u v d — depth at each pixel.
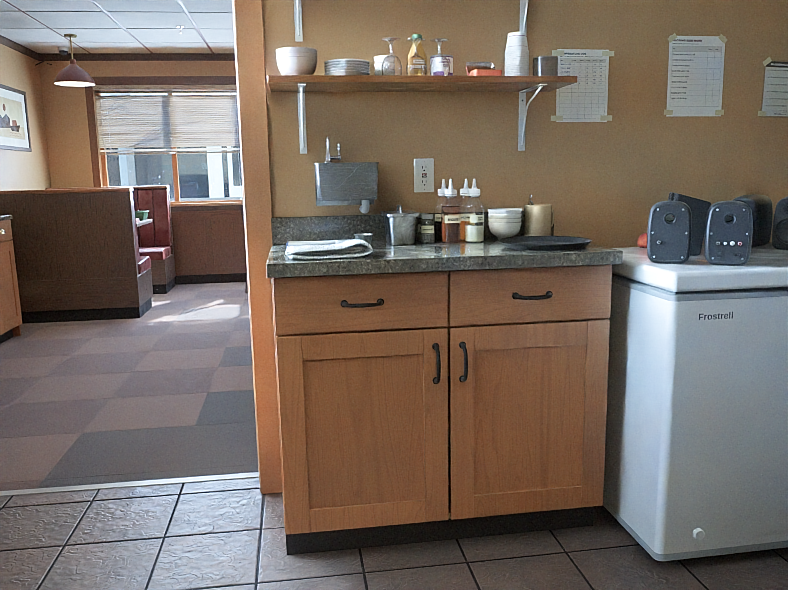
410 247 2.128
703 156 2.504
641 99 2.432
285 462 1.933
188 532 2.201
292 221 2.309
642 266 1.939
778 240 2.229
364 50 2.266
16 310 4.982
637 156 2.467
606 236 2.502
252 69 2.209
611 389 2.162
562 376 2.020
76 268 5.491
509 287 1.941
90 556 2.067
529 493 2.062
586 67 2.383
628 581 1.890
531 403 2.021
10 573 1.980
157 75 7.042
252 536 2.170
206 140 7.257
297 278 1.849
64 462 2.765
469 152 2.376
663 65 2.423
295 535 2.051
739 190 2.548
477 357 1.971
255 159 2.258
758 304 1.828
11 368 4.187
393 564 1.999
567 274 1.959
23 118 6.381
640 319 1.958
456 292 1.921
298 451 1.933
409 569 1.972
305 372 1.905
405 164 2.351
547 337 1.984
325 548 2.072
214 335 4.977
